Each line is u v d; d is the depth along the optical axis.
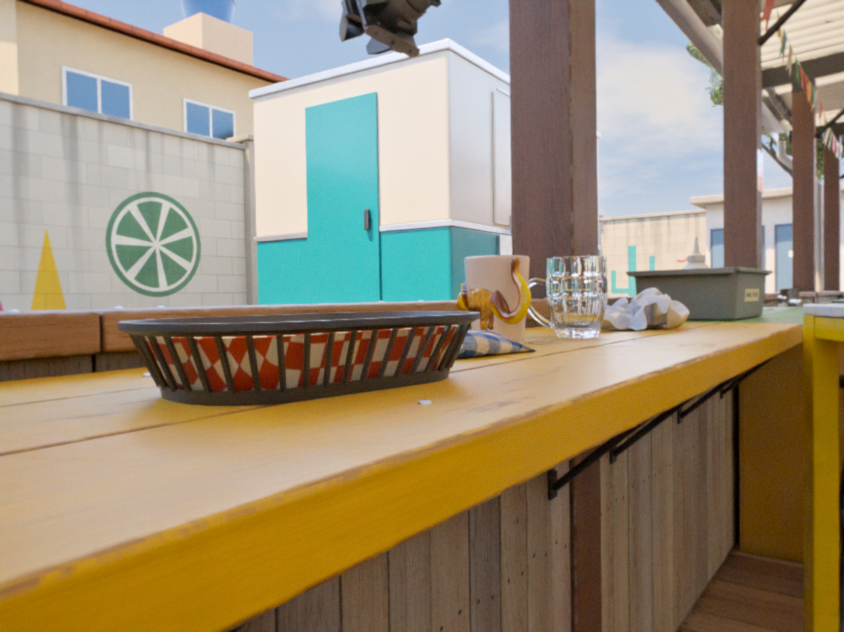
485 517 1.077
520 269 0.803
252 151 7.493
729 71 3.003
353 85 4.973
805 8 4.109
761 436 2.531
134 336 0.381
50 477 0.216
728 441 2.540
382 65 4.826
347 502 0.216
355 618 0.820
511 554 1.144
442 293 4.604
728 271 1.284
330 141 5.086
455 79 4.608
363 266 4.948
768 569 2.417
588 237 1.392
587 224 1.387
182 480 0.210
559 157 1.339
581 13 1.360
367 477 0.225
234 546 0.180
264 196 5.517
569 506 1.344
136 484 0.206
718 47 4.729
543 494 1.245
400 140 4.757
